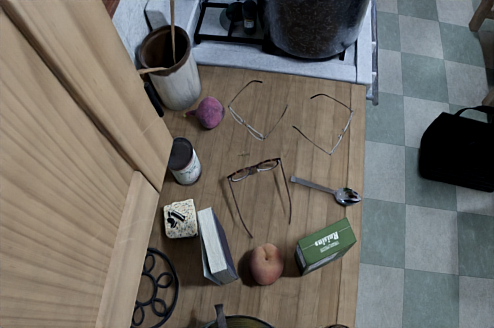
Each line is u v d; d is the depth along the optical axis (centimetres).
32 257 16.8
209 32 106.5
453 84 198.0
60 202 19.0
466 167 154.3
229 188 85.6
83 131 20.7
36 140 16.5
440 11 220.8
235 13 102.6
